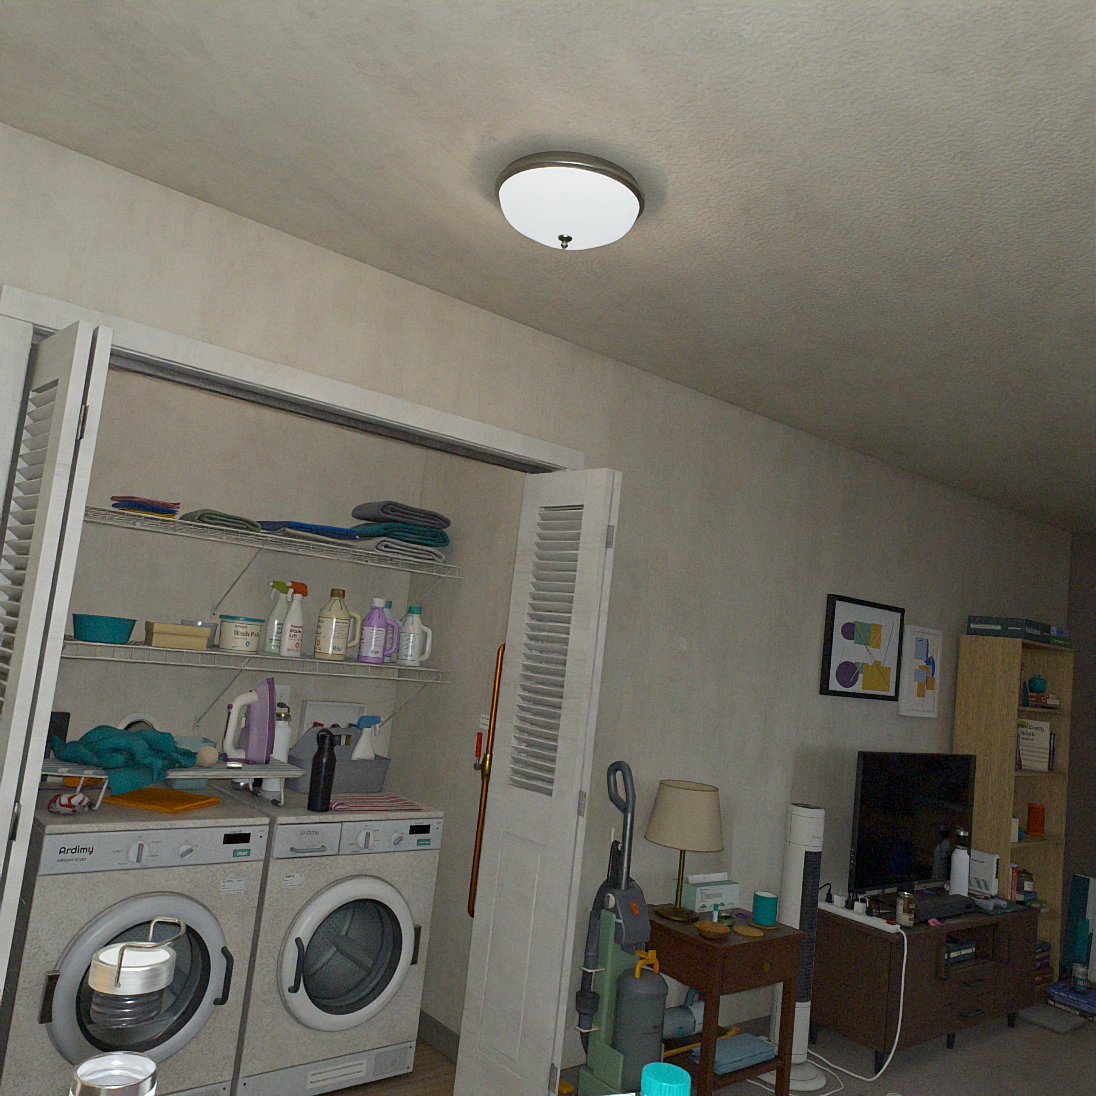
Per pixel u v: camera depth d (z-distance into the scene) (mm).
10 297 2082
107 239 2225
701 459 3554
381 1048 3033
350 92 1806
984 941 4062
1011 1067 3777
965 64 1530
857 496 4217
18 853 1827
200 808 2810
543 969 2706
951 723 4733
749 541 3733
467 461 3762
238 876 2736
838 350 2928
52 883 2429
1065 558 5596
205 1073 2675
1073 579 5609
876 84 1604
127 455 3249
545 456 3046
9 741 1817
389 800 3208
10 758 1818
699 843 3129
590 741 2771
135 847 2540
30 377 2135
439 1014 3366
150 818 2615
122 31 1700
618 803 3001
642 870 3340
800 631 3942
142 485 3279
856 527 4211
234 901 2728
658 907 3247
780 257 2313
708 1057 2910
